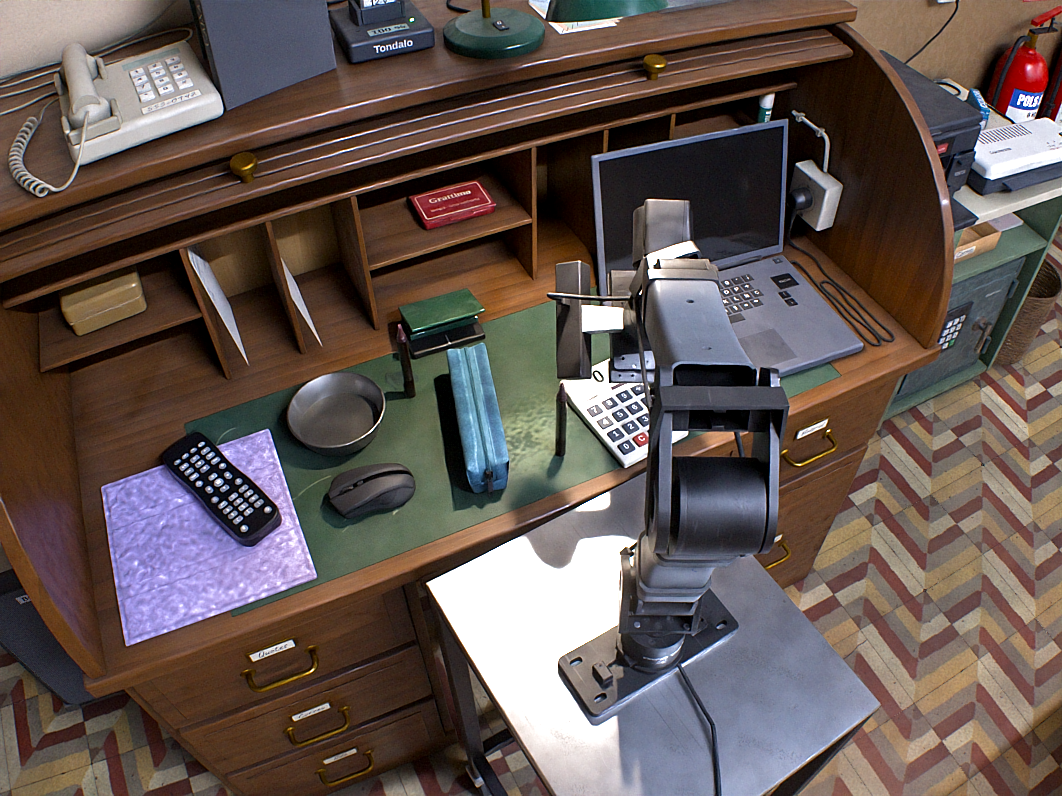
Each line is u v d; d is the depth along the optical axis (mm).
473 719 1209
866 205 1216
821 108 1230
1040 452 2012
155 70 916
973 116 1419
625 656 834
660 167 1163
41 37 1020
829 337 1192
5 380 857
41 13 997
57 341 1043
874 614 1724
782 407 501
